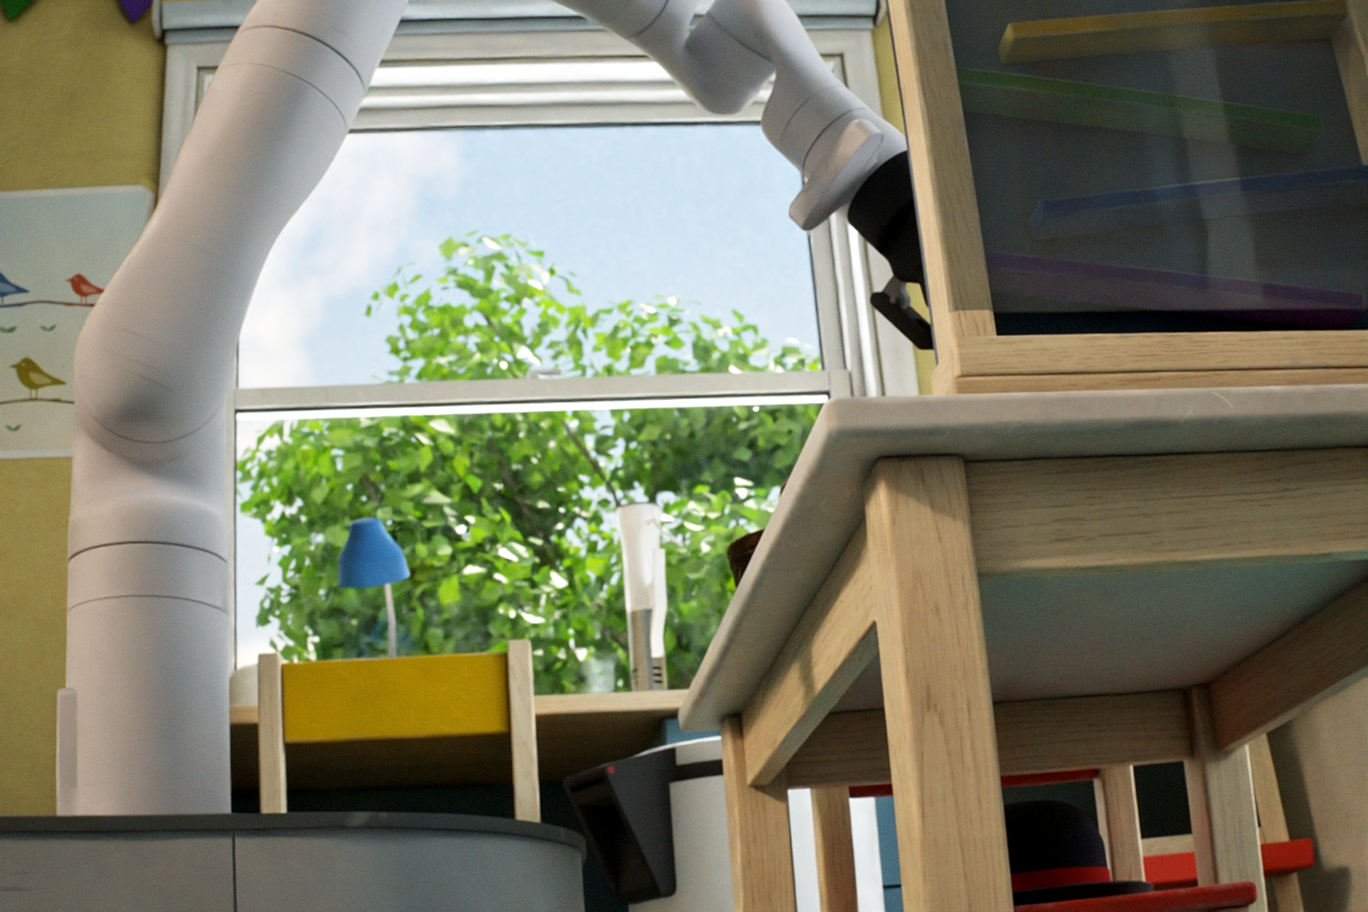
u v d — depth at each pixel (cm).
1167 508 98.6
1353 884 262.5
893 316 139.4
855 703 154.1
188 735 100.6
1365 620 128.9
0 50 347.4
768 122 142.1
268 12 116.4
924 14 111.6
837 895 159.4
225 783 102.5
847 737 156.0
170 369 105.5
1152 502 98.6
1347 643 131.8
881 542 96.4
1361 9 115.4
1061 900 137.3
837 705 154.3
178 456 111.2
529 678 245.6
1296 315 109.5
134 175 340.7
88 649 101.5
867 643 109.0
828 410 94.3
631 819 217.8
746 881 149.6
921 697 92.6
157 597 102.3
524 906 84.7
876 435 94.2
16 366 325.8
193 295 107.4
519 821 85.4
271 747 241.5
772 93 141.7
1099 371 98.5
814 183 135.3
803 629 125.6
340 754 274.0
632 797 218.8
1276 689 144.5
